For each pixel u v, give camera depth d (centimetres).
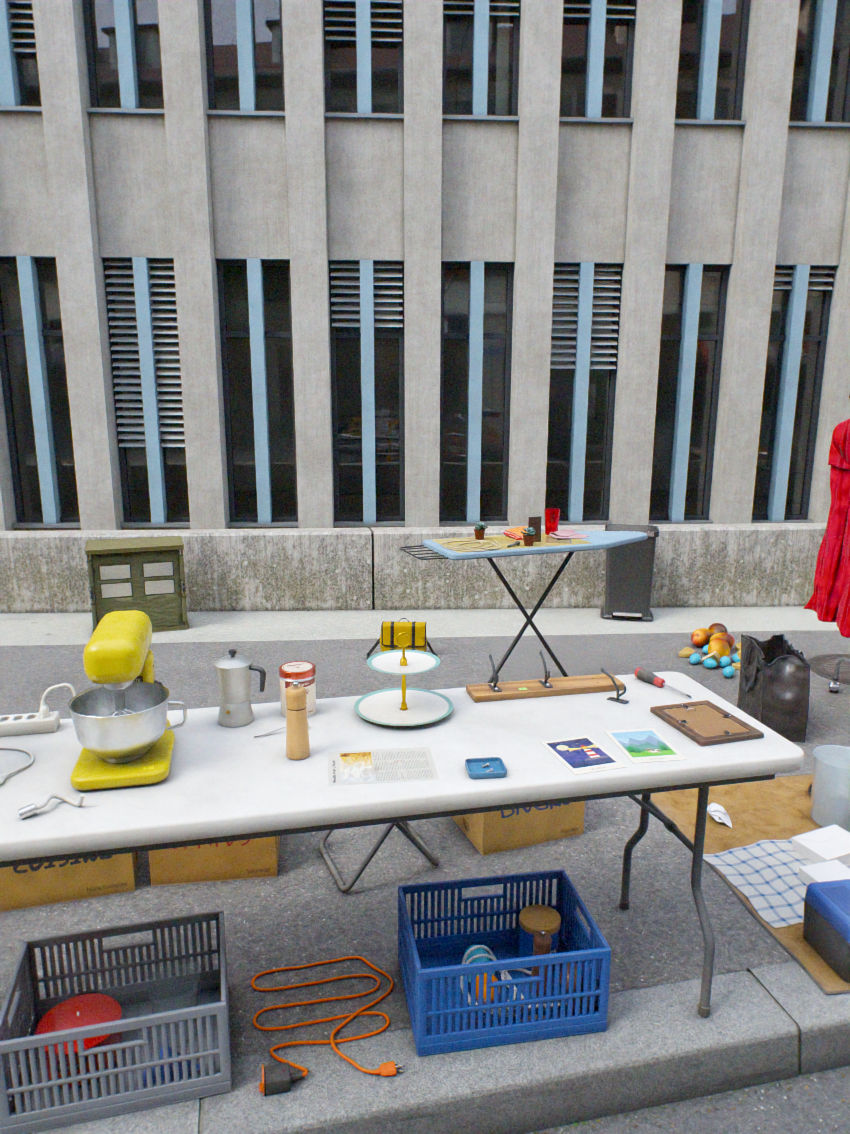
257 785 173.2
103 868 254.7
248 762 183.9
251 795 168.9
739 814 307.0
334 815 165.3
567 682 229.7
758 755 188.4
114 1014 192.7
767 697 367.6
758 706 373.6
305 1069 189.4
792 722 368.6
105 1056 187.5
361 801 166.6
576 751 189.8
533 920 222.4
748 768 186.0
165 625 540.7
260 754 187.9
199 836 159.8
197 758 185.8
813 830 296.0
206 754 187.8
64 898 253.1
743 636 402.1
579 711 213.9
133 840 156.9
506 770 177.1
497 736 198.2
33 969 202.0
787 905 252.4
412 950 198.1
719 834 293.0
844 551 389.6
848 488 389.8
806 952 231.4
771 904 252.9
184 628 542.1
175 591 538.2
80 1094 183.4
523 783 174.5
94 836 155.0
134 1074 189.1
